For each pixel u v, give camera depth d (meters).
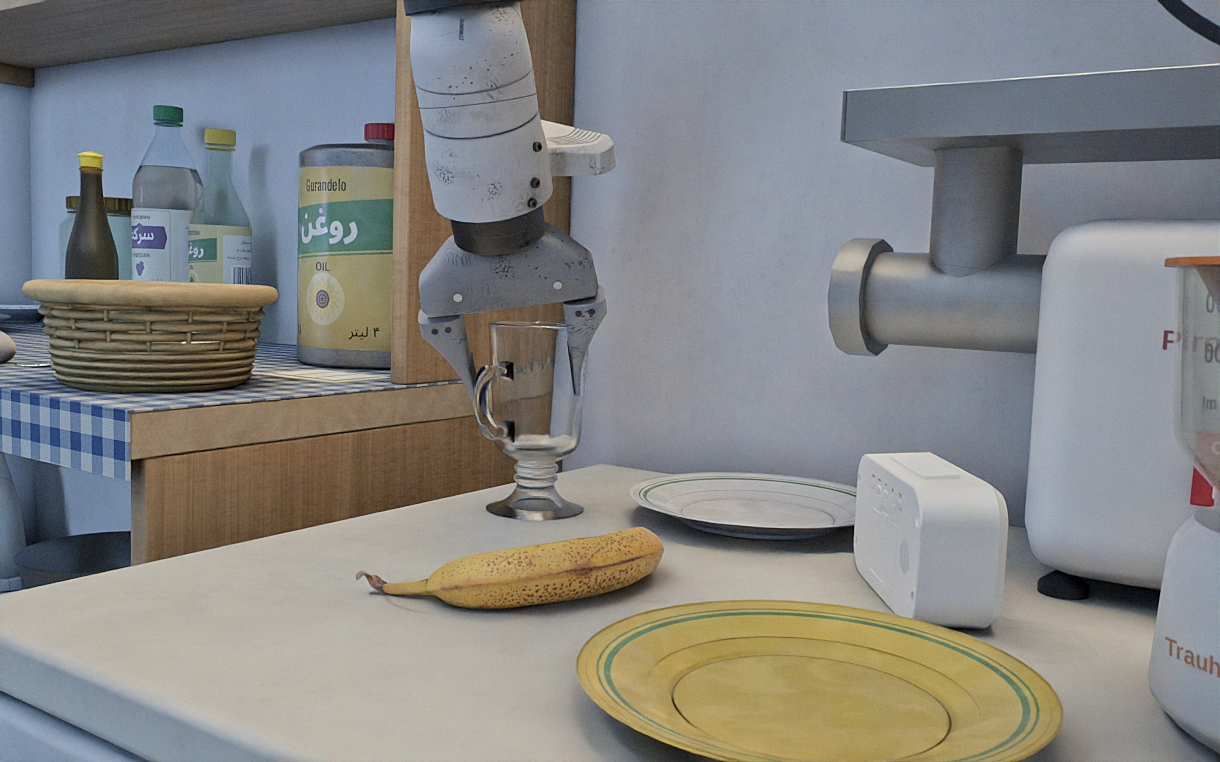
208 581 0.594
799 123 0.908
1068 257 0.600
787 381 0.927
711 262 0.962
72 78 1.511
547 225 0.701
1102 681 0.489
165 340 0.754
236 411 0.744
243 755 0.403
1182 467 0.571
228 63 1.320
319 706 0.431
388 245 0.988
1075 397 0.598
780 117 0.918
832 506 0.810
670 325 0.990
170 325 0.753
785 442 0.932
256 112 1.296
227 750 0.409
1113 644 0.541
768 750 0.394
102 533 1.408
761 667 0.478
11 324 1.460
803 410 0.921
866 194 0.879
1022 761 0.403
